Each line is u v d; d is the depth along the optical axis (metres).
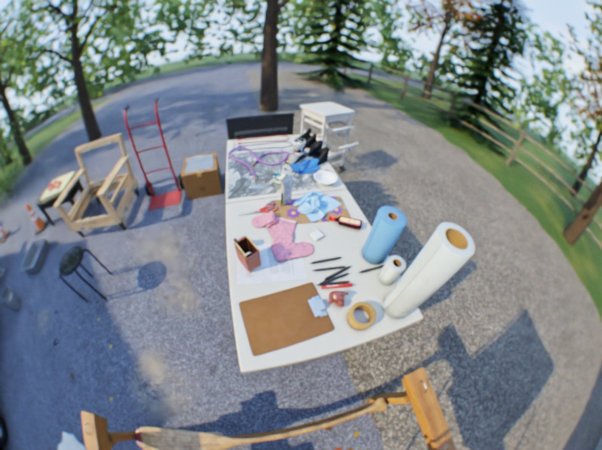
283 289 0.868
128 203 1.976
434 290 0.604
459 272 1.836
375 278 0.930
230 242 1.018
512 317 1.429
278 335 0.726
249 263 0.858
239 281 0.875
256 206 1.211
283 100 5.490
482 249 2.072
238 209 1.184
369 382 1.167
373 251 0.928
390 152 3.560
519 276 1.784
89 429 0.323
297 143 1.467
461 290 1.687
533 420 0.607
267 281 0.888
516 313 1.453
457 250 0.485
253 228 1.093
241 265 0.932
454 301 1.607
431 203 2.602
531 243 2.203
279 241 1.027
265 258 0.970
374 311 0.769
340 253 1.020
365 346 1.356
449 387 1.077
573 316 1.245
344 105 5.566
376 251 0.918
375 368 1.238
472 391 1.015
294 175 1.455
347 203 1.286
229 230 1.071
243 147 1.671
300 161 1.595
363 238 1.097
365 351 1.329
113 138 1.772
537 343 1.164
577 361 0.796
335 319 0.788
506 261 1.948
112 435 0.409
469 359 1.213
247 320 0.756
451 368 1.184
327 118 2.232
